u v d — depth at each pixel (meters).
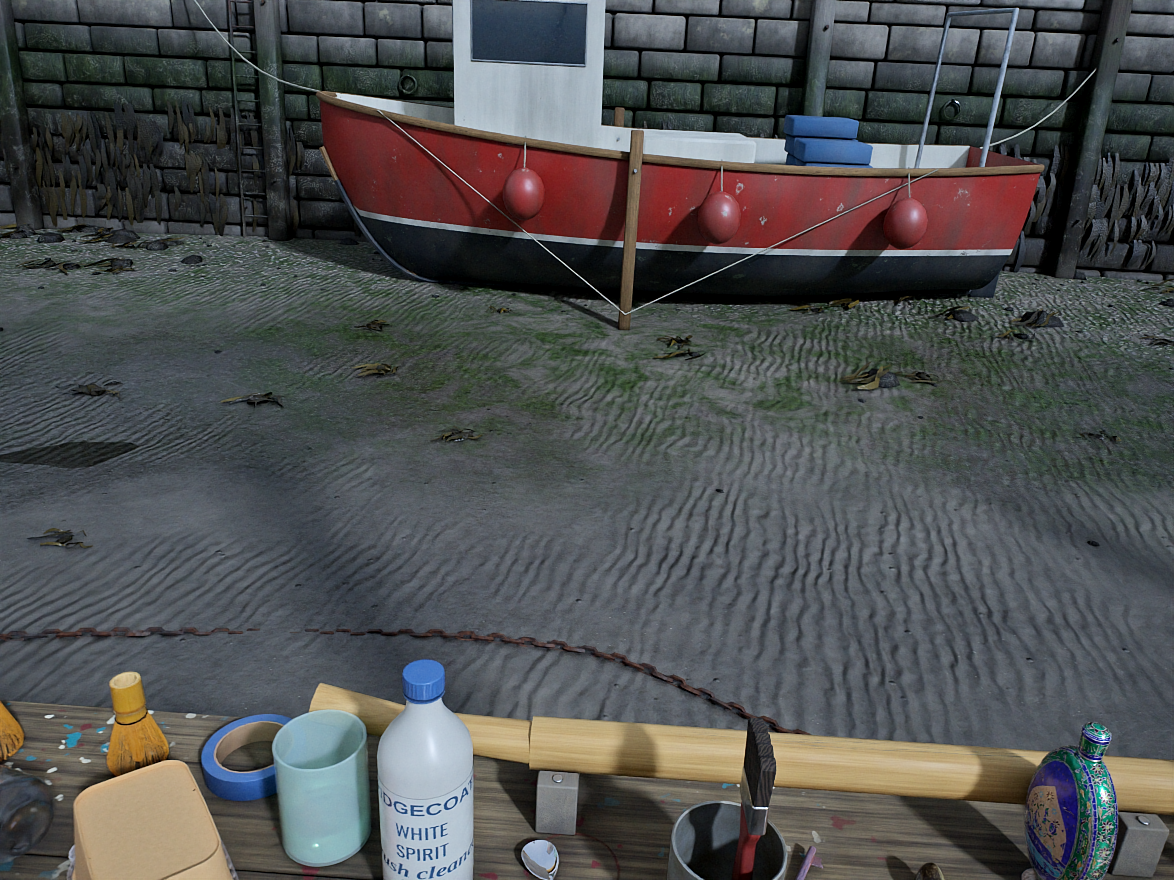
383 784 0.709
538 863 0.810
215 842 0.725
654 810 0.881
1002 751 0.852
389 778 0.698
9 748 0.906
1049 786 0.775
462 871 0.747
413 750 0.693
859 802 0.904
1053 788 0.769
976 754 0.846
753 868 0.766
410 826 0.706
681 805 0.889
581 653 4.065
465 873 0.753
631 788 0.908
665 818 0.871
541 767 0.857
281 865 0.797
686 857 0.769
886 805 0.902
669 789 0.909
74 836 0.756
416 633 4.138
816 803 0.900
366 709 0.851
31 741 0.933
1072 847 0.748
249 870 0.795
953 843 0.858
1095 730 0.741
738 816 0.759
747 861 0.709
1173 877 0.831
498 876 0.797
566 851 0.827
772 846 0.737
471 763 0.726
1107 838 0.732
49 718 0.968
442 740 0.700
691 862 0.776
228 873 0.729
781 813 0.885
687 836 0.758
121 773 0.895
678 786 0.914
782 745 0.846
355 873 0.793
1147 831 0.808
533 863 0.808
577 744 0.845
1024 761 0.840
